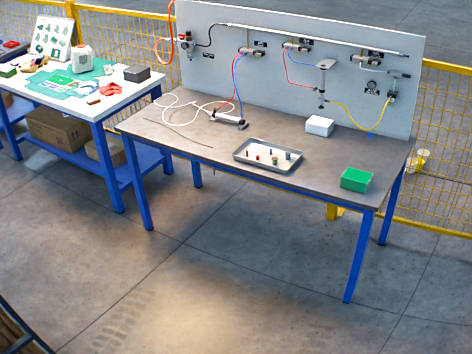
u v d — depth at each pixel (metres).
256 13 2.198
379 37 1.951
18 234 2.549
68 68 2.955
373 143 2.113
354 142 2.126
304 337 1.932
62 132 3.029
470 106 3.930
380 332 1.910
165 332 1.963
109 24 6.167
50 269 2.306
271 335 1.955
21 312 1.939
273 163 1.977
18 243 2.472
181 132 2.237
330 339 1.906
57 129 3.044
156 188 3.043
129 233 2.640
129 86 2.697
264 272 2.364
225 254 2.495
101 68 2.937
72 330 1.894
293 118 2.336
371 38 1.972
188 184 3.083
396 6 6.678
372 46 1.987
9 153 3.382
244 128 2.261
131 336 1.916
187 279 2.317
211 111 2.416
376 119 2.146
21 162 3.277
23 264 2.309
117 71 2.893
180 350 1.854
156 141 2.169
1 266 2.256
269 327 2.006
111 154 2.928
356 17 6.184
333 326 1.986
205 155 2.062
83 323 1.957
